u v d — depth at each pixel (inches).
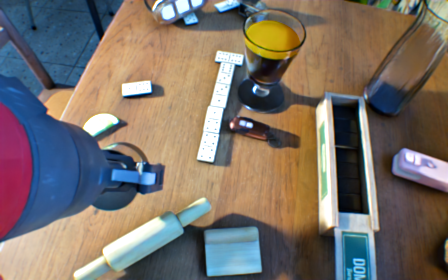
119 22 24.57
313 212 17.78
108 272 15.67
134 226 16.92
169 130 19.93
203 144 19.21
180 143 19.53
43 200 6.20
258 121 20.56
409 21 26.62
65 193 7.11
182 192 18.02
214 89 21.65
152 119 20.27
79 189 8.03
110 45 23.29
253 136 19.65
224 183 18.40
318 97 21.77
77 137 8.36
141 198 17.71
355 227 15.59
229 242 16.22
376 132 20.62
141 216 17.21
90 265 14.81
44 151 6.15
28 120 6.04
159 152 19.16
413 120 21.27
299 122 20.68
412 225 17.59
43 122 6.68
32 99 6.97
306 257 16.54
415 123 21.16
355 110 20.10
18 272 15.31
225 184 18.38
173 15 24.09
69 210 8.17
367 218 15.84
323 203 17.22
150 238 15.29
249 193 18.18
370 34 25.35
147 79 21.82
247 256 16.08
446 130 21.02
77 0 69.85
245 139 19.88
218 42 23.85
